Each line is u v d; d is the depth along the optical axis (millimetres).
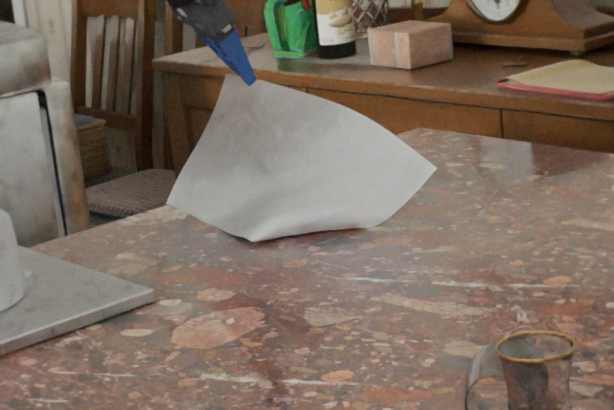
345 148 1727
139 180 3419
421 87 2354
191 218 1821
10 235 1538
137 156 3683
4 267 1508
